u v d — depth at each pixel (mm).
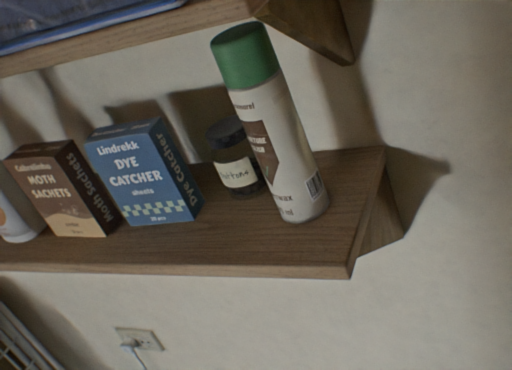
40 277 1293
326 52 575
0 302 1362
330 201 639
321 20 549
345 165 696
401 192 751
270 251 597
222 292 1061
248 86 528
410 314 905
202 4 407
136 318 1252
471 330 877
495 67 596
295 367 1140
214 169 813
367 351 1014
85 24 445
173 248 668
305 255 571
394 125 688
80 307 1317
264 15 445
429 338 927
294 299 993
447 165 697
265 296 1019
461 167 692
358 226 584
